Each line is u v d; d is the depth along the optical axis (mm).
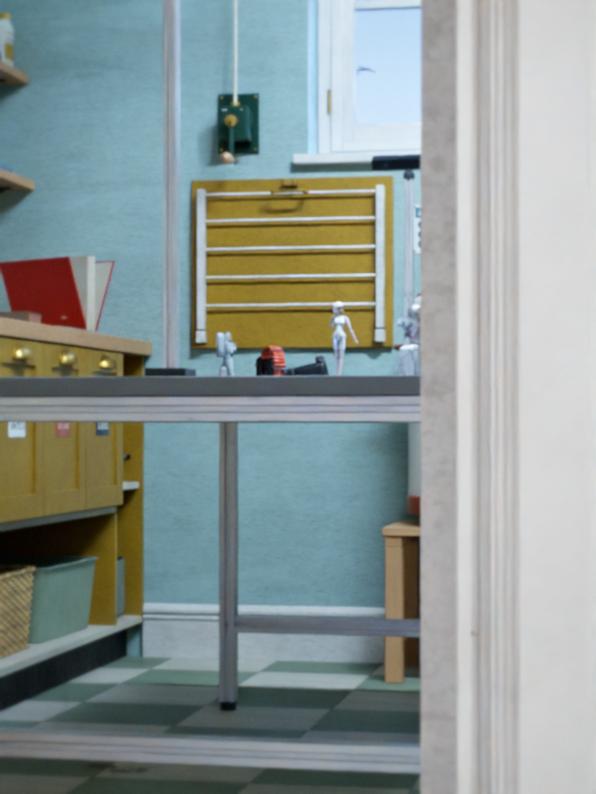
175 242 2658
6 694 4309
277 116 5241
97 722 4118
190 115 5289
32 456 4305
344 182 5183
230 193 5223
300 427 5215
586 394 813
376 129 5342
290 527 5216
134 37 5324
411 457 4822
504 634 825
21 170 5382
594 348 816
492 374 832
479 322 847
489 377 834
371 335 5163
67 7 5363
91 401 2660
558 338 815
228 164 5266
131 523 5283
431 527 1002
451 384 1000
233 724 4091
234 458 4290
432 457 1003
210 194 5234
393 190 5160
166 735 2654
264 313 5221
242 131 5170
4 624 4291
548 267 816
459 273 847
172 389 2625
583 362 813
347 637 5163
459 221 847
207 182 5258
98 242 5335
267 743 2599
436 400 1003
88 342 4693
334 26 5360
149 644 5270
